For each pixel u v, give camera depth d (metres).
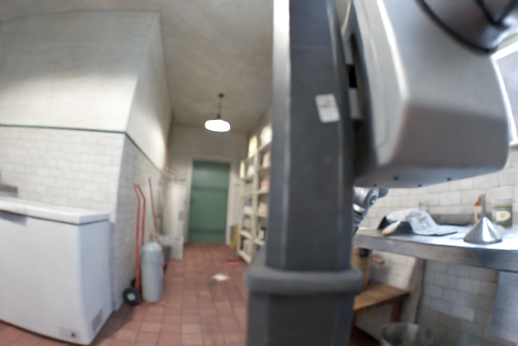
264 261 0.234
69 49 1.600
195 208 5.501
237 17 2.093
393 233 0.722
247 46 2.596
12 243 0.830
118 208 1.688
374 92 0.225
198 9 1.954
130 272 2.028
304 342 0.184
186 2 1.842
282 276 0.197
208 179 5.688
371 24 0.212
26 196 1.357
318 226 0.215
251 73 3.224
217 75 3.294
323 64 0.240
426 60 0.163
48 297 0.864
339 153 0.224
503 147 0.163
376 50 0.210
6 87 1.336
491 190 0.763
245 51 2.699
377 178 0.286
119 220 1.719
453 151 0.178
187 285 2.430
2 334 0.605
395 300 1.096
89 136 1.613
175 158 5.435
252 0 1.850
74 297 0.924
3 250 0.796
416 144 0.181
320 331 0.184
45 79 1.502
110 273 1.528
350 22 0.287
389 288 1.250
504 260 0.271
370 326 1.392
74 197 1.517
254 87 3.646
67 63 1.588
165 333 1.332
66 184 1.505
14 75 1.373
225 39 2.463
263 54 2.751
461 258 0.372
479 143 0.168
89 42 1.672
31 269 0.854
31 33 1.446
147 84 2.208
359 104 0.268
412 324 0.803
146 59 1.955
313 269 0.209
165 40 2.418
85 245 1.069
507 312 0.231
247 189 5.552
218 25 2.215
